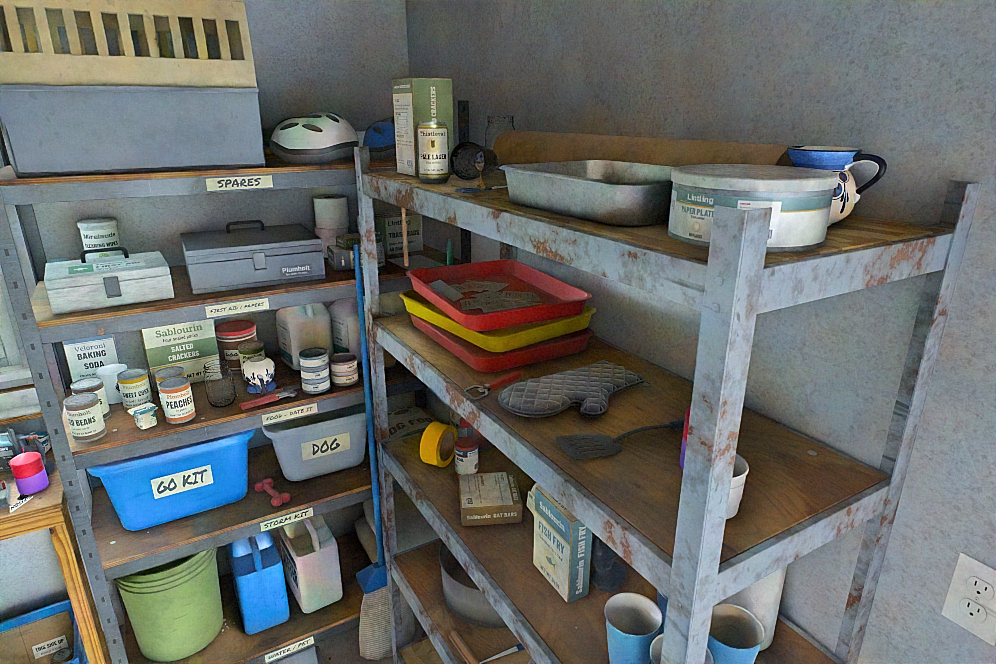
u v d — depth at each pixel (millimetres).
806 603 1143
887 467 956
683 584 739
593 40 1373
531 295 1503
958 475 880
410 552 1936
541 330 1339
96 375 1815
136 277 1594
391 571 1904
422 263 2019
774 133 1034
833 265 679
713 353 637
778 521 842
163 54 1773
